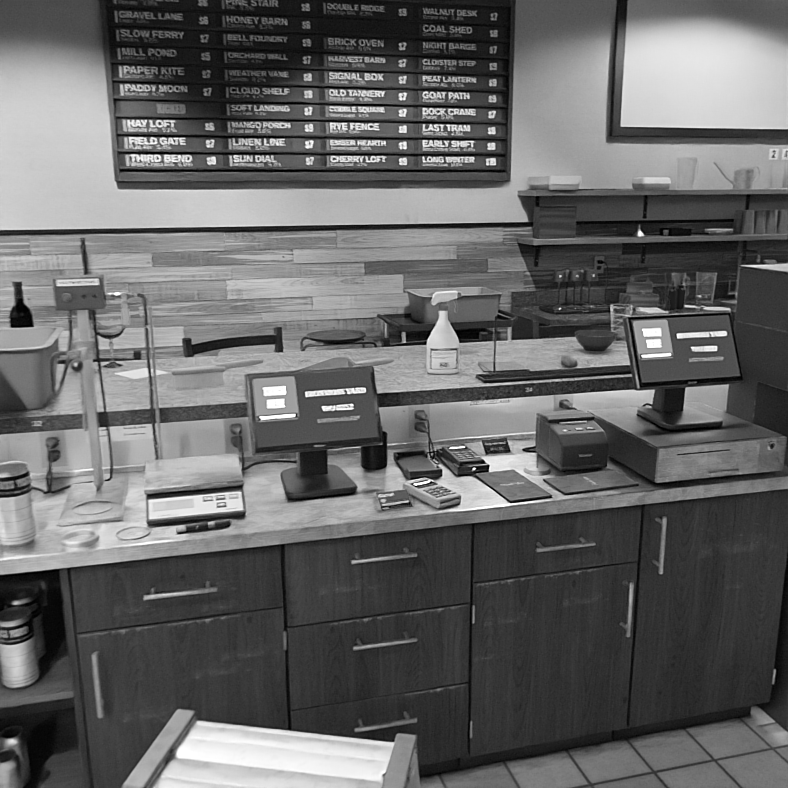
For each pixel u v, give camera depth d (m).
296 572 2.089
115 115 4.633
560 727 2.415
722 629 2.486
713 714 2.662
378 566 2.144
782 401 2.695
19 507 1.902
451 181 5.257
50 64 4.537
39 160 4.631
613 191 5.258
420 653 2.237
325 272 5.176
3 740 2.179
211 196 4.908
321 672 2.173
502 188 5.353
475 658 2.285
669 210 5.693
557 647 2.347
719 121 5.590
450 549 2.187
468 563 2.211
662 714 2.502
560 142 5.382
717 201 5.771
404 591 2.181
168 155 4.765
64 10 4.495
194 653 2.069
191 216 4.905
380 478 2.378
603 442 2.420
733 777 2.417
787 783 2.391
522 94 5.246
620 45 5.293
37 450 2.377
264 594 2.081
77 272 4.804
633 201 5.609
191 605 2.038
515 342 3.316
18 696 2.024
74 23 4.521
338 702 2.214
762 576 2.479
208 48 4.697
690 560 2.397
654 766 2.465
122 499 2.198
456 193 5.283
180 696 2.086
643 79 5.384
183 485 2.111
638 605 2.386
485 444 2.595
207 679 2.094
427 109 5.082
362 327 5.318
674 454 2.295
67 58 4.551
